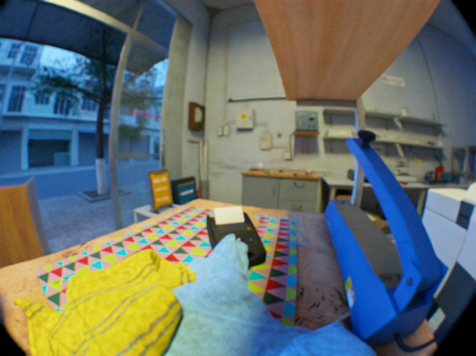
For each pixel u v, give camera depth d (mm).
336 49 187
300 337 91
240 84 2268
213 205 598
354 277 147
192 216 474
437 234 156
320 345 71
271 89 2104
